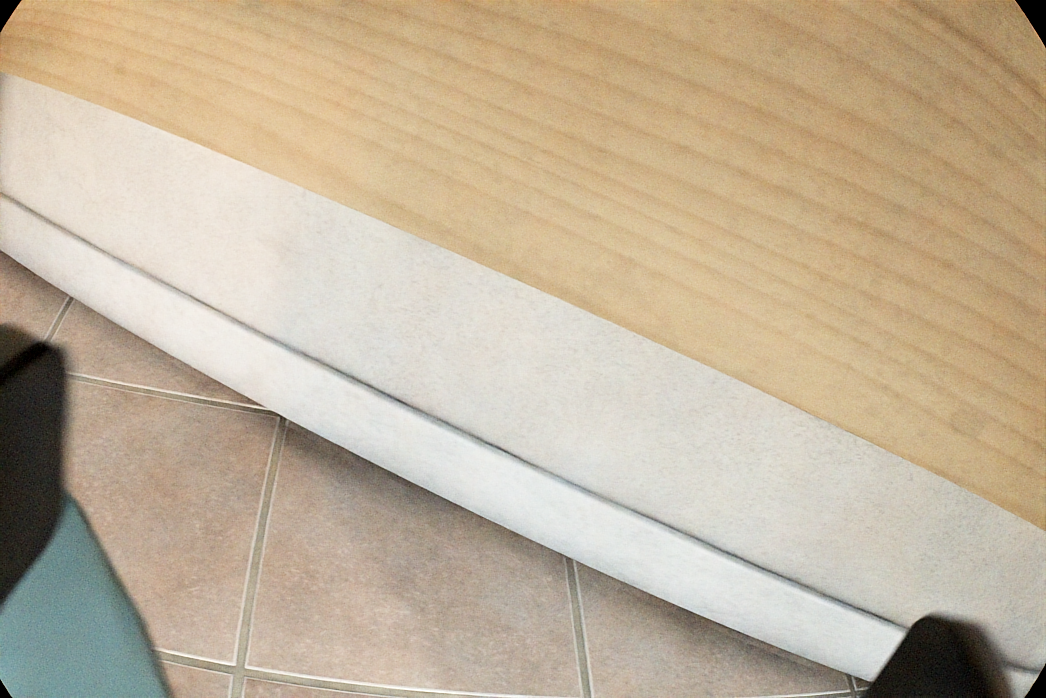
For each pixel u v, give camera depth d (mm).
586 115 489
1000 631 645
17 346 54
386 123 541
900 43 391
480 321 668
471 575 724
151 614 591
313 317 734
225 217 708
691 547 706
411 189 563
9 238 847
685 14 432
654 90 465
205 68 566
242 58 551
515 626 693
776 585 695
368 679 611
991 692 52
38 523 61
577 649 691
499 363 685
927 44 384
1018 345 455
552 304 634
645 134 482
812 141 445
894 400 514
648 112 474
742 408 623
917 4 372
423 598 690
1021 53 352
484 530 770
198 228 728
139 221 754
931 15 372
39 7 587
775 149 457
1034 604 611
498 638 678
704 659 712
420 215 573
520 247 558
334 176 580
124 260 794
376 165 563
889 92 410
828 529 655
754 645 739
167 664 561
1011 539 588
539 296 634
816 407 541
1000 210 416
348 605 662
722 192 484
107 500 662
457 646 660
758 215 484
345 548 708
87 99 627
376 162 561
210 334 784
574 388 671
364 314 710
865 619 682
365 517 742
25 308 811
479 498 768
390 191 570
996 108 384
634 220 516
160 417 759
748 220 488
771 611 716
